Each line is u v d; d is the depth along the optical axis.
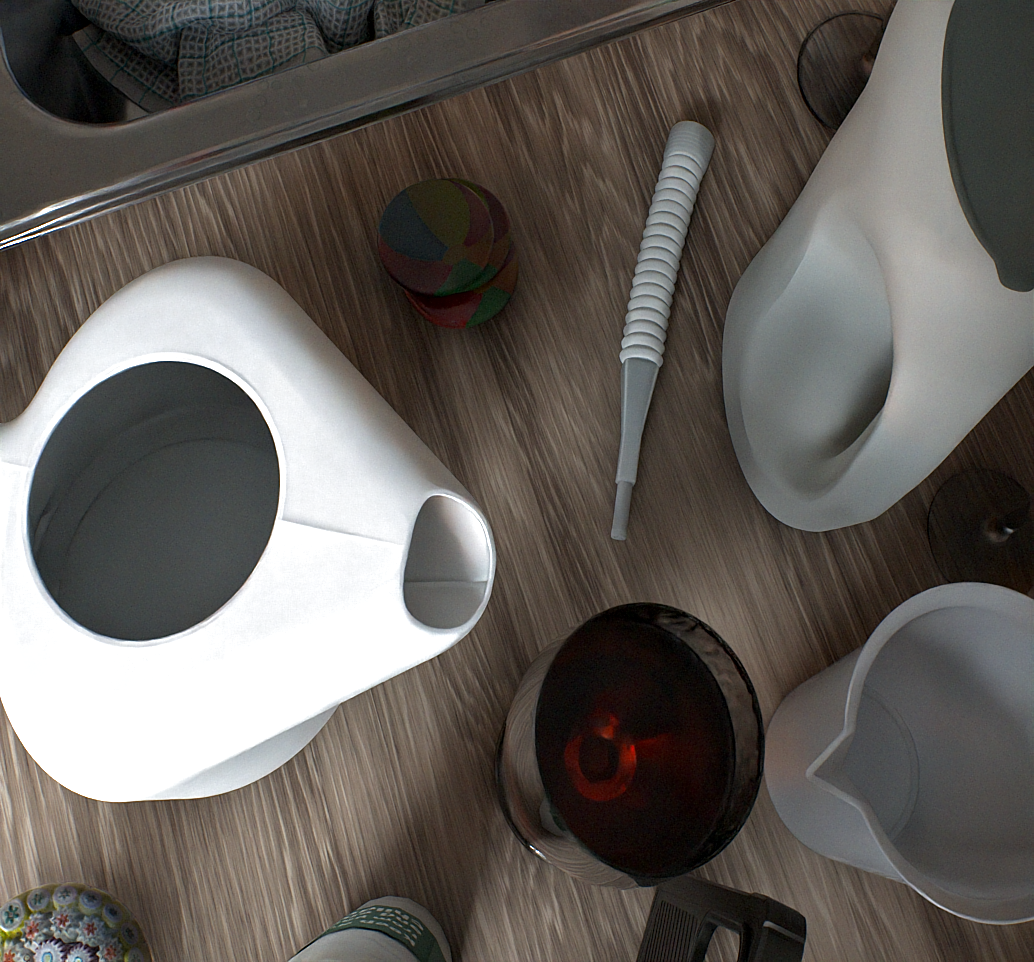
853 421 0.416
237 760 0.324
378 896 0.413
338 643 0.274
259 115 0.499
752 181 0.503
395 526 0.279
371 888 0.413
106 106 0.657
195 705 0.270
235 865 0.414
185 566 0.440
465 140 0.502
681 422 0.470
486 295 0.466
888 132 0.296
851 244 0.340
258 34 0.642
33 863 0.410
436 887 0.414
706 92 0.515
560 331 0.479
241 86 0.504
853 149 0.320
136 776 0.272
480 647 0.440
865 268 0.346
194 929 0.407
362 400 0.295
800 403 0.420
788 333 0.401
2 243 0.475
